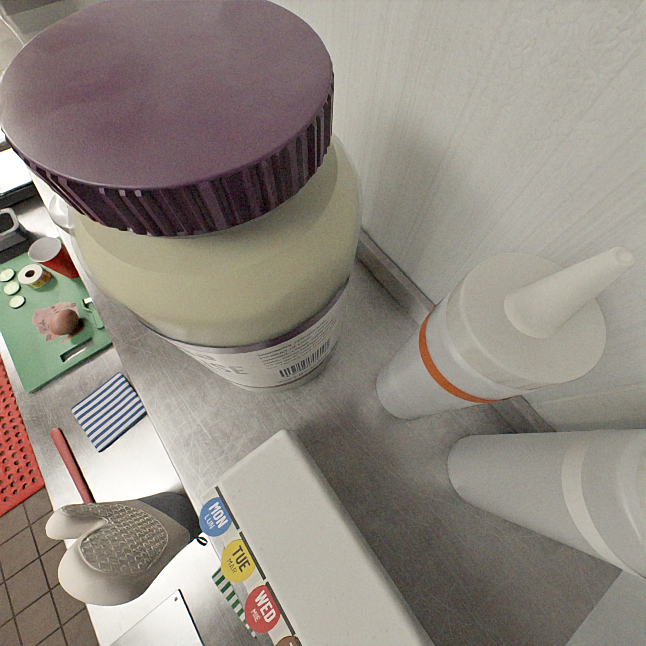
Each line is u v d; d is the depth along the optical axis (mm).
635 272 151
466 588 247
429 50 174
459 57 163
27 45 104
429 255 275
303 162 99
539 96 143
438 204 232
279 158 91
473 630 237
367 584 185
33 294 886
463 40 157
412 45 180
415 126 210
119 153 85
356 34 208
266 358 180
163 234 99
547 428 263
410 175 240
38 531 1429
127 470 724
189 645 601
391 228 300
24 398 784
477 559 255
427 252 275
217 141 87
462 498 272
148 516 574
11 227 974
